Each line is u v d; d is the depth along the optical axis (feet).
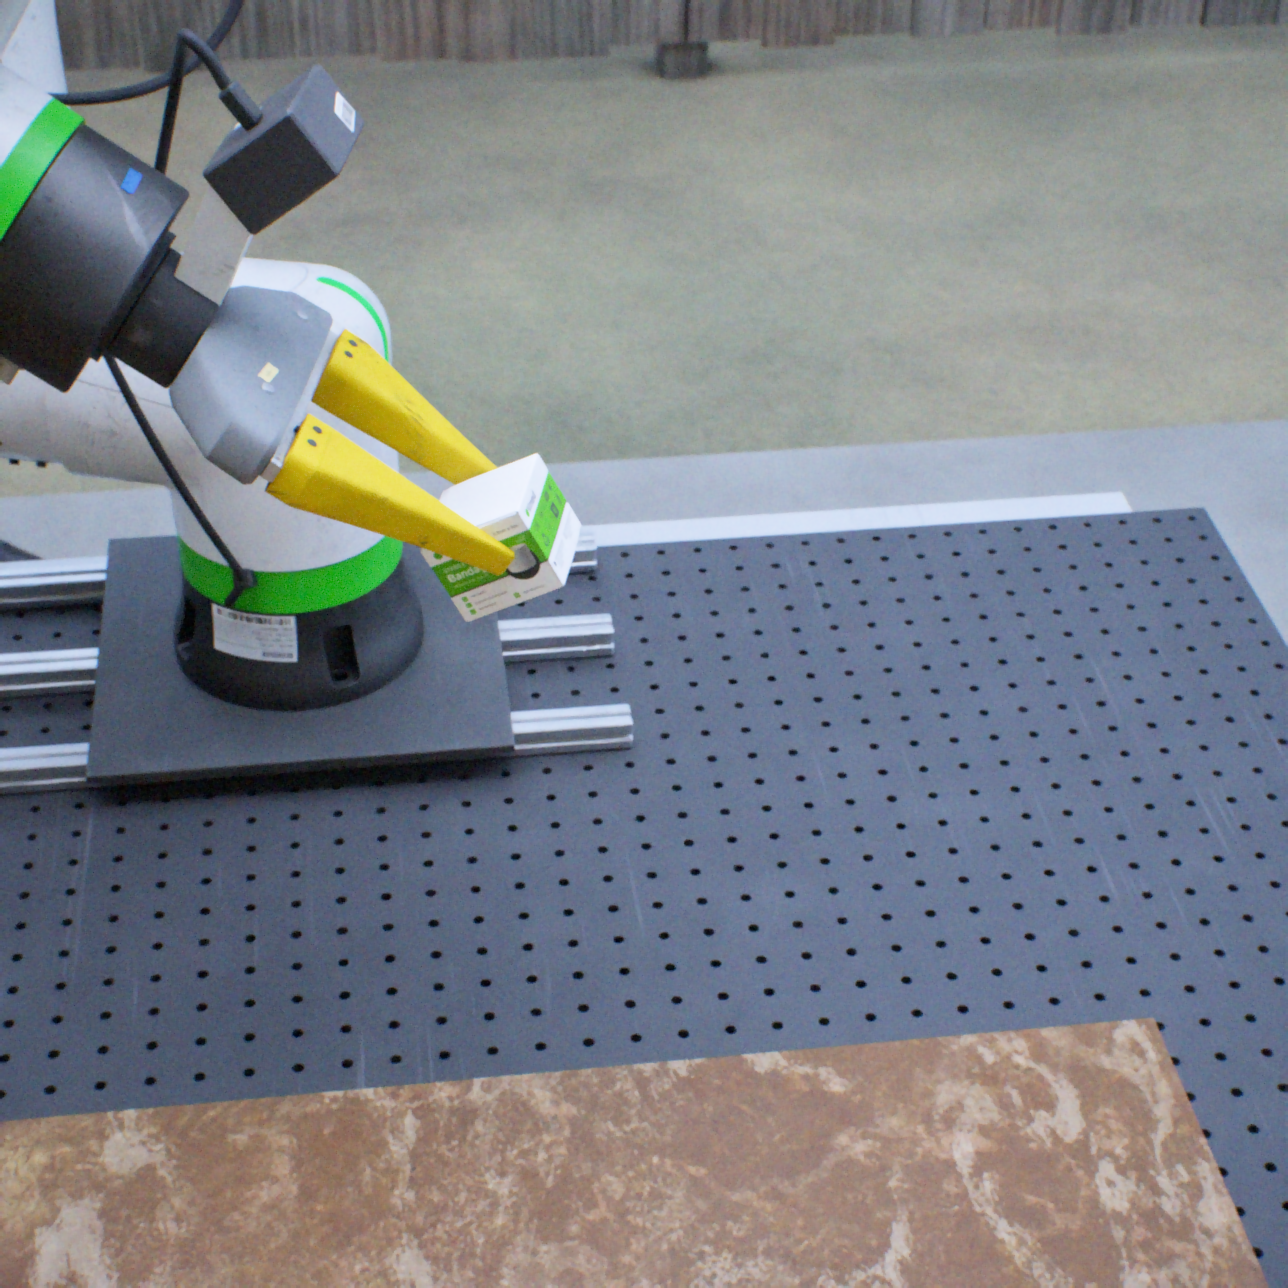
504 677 4.632
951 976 4.096
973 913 4.215
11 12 2.878
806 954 4.132
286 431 3.101
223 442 3.010
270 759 4.413
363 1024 3.971
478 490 3.311
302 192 2.953
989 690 4.759
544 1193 3.670
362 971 4.075
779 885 4.270
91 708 4.675
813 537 5.212
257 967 4.080
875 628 4.931
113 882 4.255
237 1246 3.578
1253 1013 4.017
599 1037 3.953
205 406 3.031
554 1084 3.858
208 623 4.514
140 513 10.147
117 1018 3.975
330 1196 3.660
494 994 4.033
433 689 4.597
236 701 4.543
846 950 4.135
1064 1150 3.755
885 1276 3.546
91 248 2.980
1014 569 5.118
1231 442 10.744
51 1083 3.853
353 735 4.476
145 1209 3.635
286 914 4.191
